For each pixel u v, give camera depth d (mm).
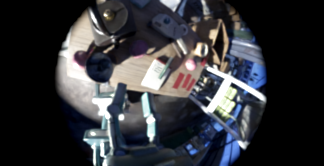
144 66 310
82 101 742
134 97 1225
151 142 56
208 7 589
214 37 381
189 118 3349
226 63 746
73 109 666
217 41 638
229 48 742
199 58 447
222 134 9152
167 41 295
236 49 641
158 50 301
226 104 426
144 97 97
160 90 422
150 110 79
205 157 5409
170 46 315
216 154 4435
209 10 641
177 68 400
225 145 4852
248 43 423
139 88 352
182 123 3232
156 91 412
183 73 442
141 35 236
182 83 483
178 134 3805
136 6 159
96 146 275
